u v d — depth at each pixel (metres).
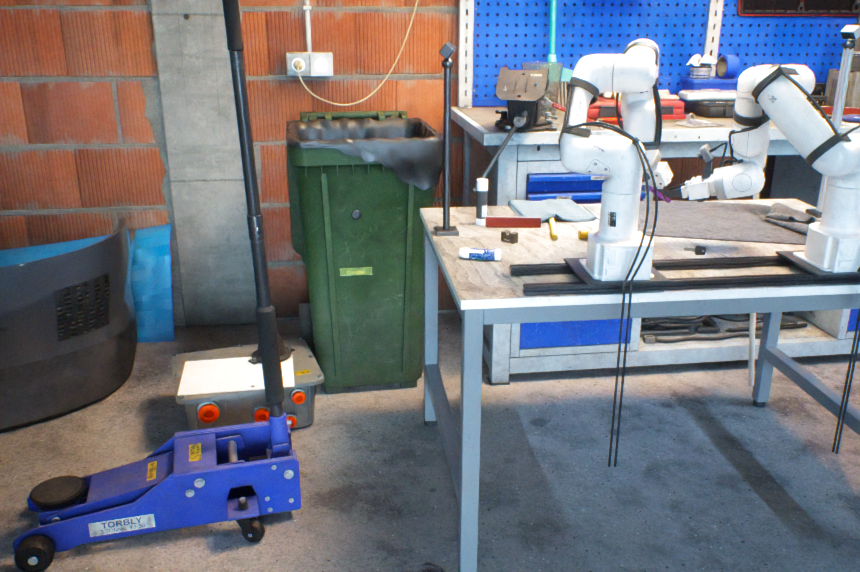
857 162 1.640
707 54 3.081
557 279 1.747
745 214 2.276
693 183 1.925
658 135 1.812
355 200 2.507
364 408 2.665
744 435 2.506
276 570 1.898
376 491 2.209
